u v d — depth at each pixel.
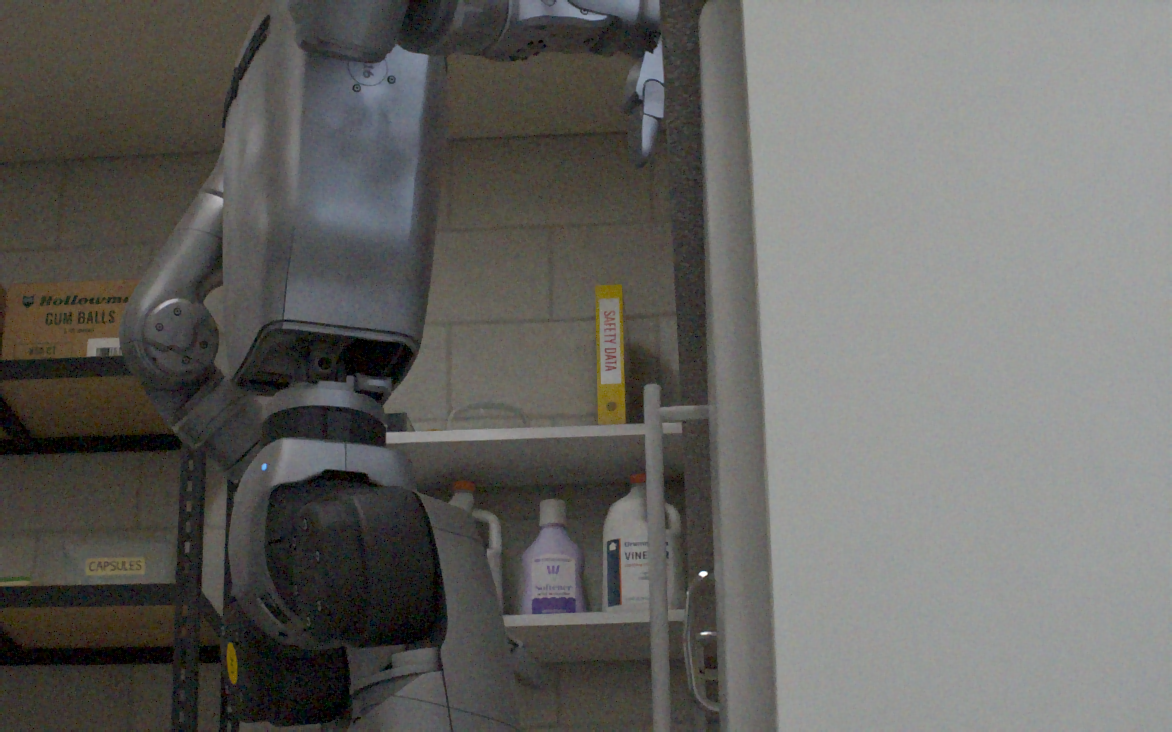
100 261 4.704
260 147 1.611
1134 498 1.003
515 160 4.734
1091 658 0.977
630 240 4.654
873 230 1.057
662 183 4.697
